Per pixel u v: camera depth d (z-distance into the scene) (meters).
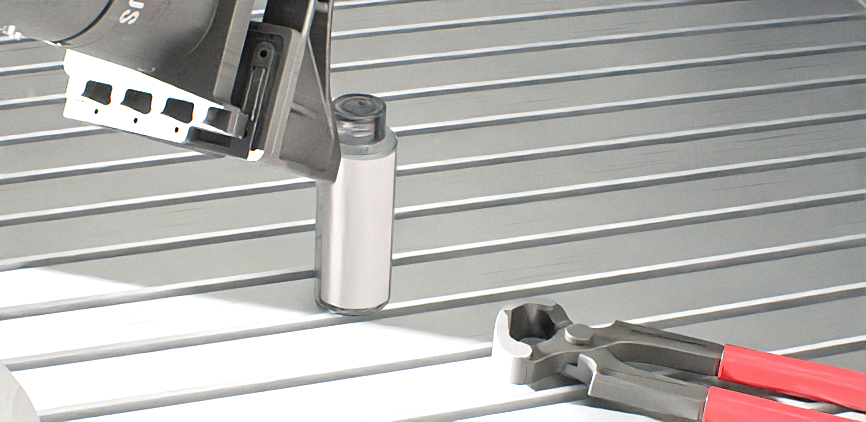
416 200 0.997
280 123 0.735
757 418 0.823
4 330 0.874
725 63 1.171
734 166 1.049
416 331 0.892
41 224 0.957
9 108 1.073
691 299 0.928
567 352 0.852
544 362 0.847
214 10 0.728
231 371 0.857
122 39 0.702
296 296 0.913
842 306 0.929
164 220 0.967
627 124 1.084
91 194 0.986
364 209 0.872
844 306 0.929
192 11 0.718
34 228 0.954
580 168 1.036
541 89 1.116
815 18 1.231
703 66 1.167
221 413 0.829
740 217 1.011
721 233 0.984
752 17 1.223
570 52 1.162
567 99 1.107
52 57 1.122
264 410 0.833
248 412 0.831
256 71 0.736
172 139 0.737
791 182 1.035
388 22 1.186
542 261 0.951
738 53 1.174
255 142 0.735
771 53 1.180
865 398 0.845
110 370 0.852
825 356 0.903
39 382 0.841
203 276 0.924
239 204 0.985
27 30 0.675
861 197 1.033
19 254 0.932
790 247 0.977
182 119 0.736
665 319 0.915
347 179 0.865
